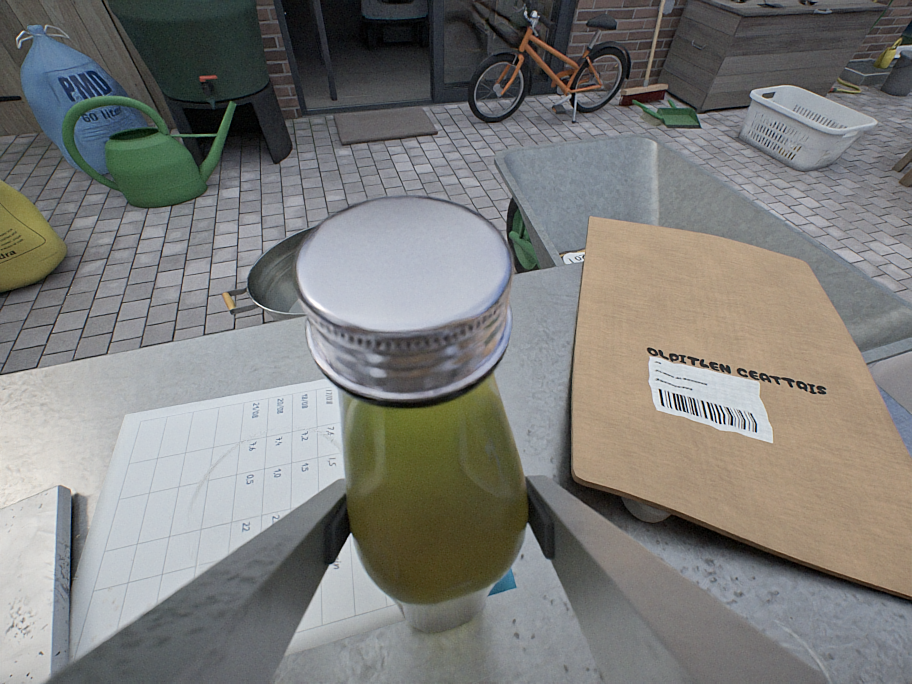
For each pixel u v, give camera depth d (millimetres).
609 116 2769
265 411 257
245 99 1926
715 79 2668
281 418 254
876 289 793
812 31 2628
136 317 1458
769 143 2484
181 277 1599
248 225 1832
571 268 359
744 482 226
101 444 239
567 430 257
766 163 2408
